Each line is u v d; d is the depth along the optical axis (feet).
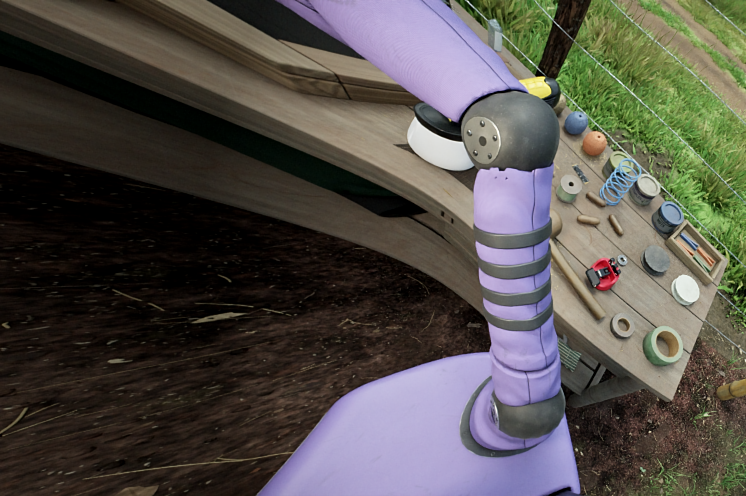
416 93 0.762
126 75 1.996
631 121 8.337
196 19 1.712
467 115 0.745
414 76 0.729
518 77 2.721
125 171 2.649
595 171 3.262
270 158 2.723
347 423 1.294
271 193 2.812
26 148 2.608
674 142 9.455
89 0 1.736
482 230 0.855
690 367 6.192
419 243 3.089
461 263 3.295
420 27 0.721
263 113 1.742
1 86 2.696
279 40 1.810
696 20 19.366
